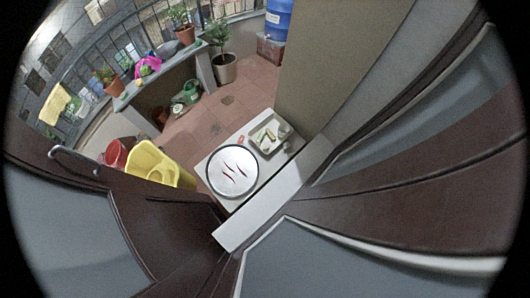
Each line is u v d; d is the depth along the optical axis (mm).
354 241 106
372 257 79
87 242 89
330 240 153
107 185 210
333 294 75
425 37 122
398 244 58
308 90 539
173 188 600
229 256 432
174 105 1360
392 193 103
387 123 274
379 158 209
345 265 97
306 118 674
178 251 326
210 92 1463
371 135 339
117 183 252
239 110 1453
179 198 589
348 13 218
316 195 324
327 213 198
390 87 290
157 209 384
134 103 932
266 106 1489
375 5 153
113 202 206
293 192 591
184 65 1198
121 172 292
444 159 58
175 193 585
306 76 494
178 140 1308
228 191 659
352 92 413
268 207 566
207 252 450
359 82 348
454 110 69
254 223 542
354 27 238
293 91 611
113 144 1028
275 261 214
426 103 143
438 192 51
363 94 381
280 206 570
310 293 94
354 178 214
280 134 739
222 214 1092
